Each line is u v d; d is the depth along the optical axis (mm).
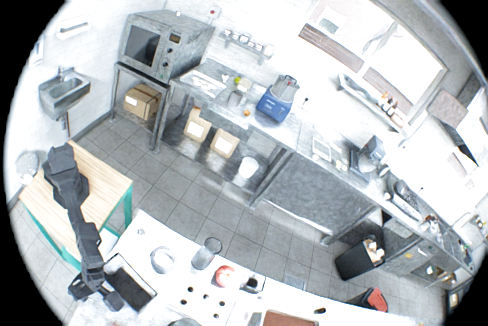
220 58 2224
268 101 1913
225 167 2378
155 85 1847
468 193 2254
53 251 1122
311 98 2226
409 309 2243
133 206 1815
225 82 2126
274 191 2219
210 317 741
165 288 751
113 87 2092
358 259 2085
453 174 2216
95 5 1051
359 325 942
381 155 1896
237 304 833
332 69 1996
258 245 2146
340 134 2381
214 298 809
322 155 1945
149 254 819
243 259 1970
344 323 929
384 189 2174
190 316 709
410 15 1361
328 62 1966
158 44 1622
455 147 1934
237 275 934
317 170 1946
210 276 878
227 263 956
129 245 798
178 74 1938
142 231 861
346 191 2018
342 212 2182
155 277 764
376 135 2251
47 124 1295
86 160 912
